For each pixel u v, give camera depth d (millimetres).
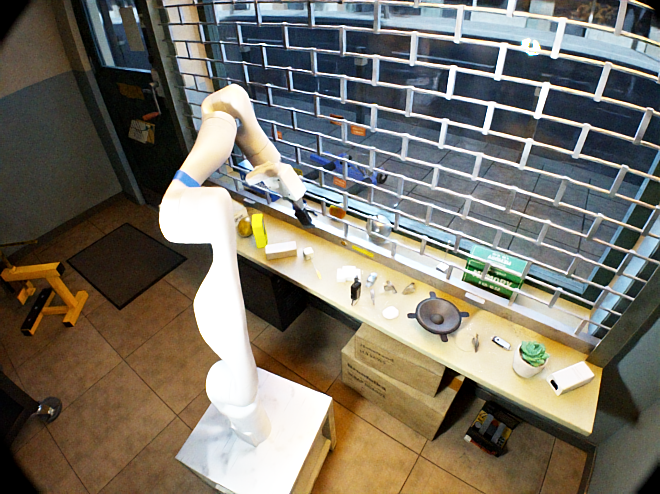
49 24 1800
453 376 1222
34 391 1431
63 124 2133
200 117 1524
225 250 556
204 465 866
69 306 1758
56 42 1888
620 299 823
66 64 1999
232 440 919
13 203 2027
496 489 1132
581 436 1179
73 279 2011
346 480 1188
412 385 1184
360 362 1279
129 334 1698
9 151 1900
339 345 1630
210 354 1608
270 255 1248
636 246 837
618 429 1049
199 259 2123
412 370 1127
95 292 1925
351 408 1398
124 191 2664
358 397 1433
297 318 1758
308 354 1598
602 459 1058
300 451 896
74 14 1729
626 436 975
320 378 1505
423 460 1230
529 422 1298
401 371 1167
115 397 1433
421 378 1127
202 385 1487
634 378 912
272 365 1559
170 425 1346
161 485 1165
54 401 1333
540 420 1252
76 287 1958
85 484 1140
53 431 1293
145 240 2276
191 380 1505
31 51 1781
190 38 1334
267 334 1689
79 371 1527
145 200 2611
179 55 1326
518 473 1166
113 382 1490
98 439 1285
